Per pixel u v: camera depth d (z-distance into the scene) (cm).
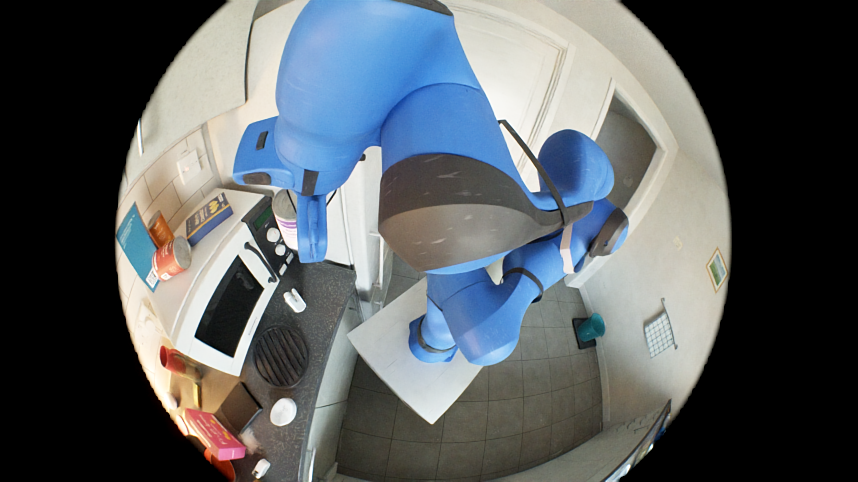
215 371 20.8
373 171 43.6
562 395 98.8
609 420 56.9
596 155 16.3
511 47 61.3
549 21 36.3
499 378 113.6
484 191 7.8
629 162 120.0
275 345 35.6
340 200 42.9
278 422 19.9
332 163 12.5
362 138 12.0
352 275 57.4
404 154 9.4
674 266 57.2
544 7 29.0
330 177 14.2
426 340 42.5
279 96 6.4
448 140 8.5
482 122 9.1
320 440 36.0
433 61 7.2
